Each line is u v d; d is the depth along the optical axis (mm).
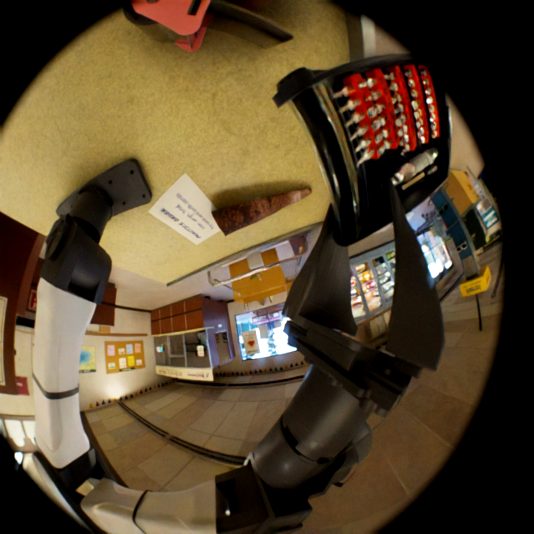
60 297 53
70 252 60
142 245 253
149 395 2834
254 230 300
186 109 76
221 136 114
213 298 4372
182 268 393
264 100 77
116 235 200
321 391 52
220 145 124
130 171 110
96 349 2074
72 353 59
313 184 193
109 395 1860
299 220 288
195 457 929
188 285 2860
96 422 937
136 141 86
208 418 1924
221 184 179
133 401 2284
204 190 182
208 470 724
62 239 54
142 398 2567
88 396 1325
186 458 890
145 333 3786
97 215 106
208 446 1164
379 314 2432
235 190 194
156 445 1023
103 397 1680
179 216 216
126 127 66
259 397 2495
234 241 326
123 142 79
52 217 82
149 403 2362
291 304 81
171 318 3752
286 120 97
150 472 505
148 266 335
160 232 237
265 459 50
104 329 1598
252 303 4744
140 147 95
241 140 122
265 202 196
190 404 2503
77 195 84
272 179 182
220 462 832
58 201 74
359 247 2757
